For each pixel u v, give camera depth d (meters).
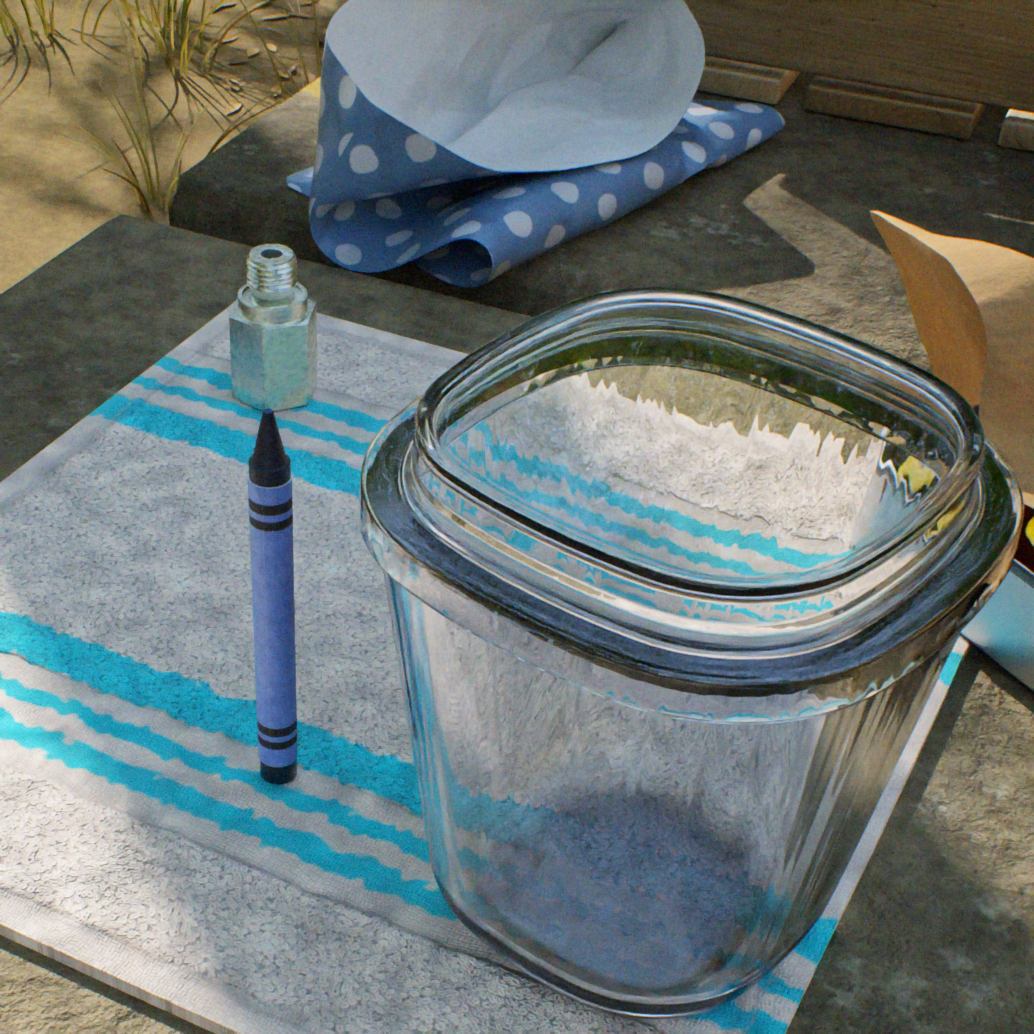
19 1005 0.347
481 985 0.347
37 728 0.402
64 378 0.525
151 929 0.357
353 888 0.366
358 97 0.554
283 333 0.489
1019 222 0.611
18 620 0.432
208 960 0.351
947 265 0.425
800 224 0.608
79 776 0.390
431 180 0.567
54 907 0.361
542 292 0.585
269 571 0.350
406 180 0.566
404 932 0.357
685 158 0.611
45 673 0.417
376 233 0.599
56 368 0.529
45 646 0.424
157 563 0.450
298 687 0.414
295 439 0.495
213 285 0.570
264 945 0.354
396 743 0.400
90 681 0.415
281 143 0.654
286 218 0.618
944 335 0.476
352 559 0.452
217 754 0.396
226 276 0.574
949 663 0.423
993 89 0.646
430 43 0.610
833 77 0.668
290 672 0.369
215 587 0.443
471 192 0.609
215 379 0.518
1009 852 0.382
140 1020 0.344
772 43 0.670
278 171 0.635
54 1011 0.346
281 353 0.493
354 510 0.469
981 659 0.431
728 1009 0.343
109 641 0.426
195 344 0.534
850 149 0.655
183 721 0.405
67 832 0.377
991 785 0.397
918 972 0.356
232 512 0.467
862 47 0.657
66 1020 0.344
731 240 0.598
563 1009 0.342
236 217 0.626
